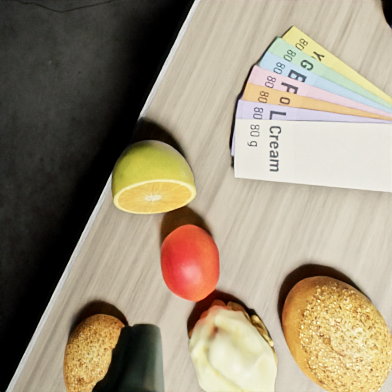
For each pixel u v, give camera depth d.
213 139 0.357
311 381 0.272
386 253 0.279
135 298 0.338
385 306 0.270
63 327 0.354
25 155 1.523
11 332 1.304
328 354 0.246
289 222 0.310
